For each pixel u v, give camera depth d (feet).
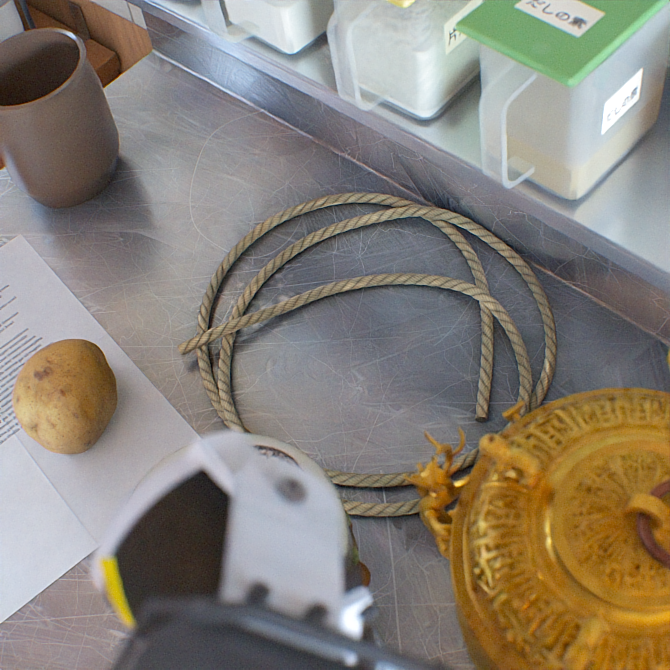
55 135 2.693
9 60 2.808
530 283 2.585
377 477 2.318
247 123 3.058
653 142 1.954
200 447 0.889
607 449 1.509
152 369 2.590
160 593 0.842
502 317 2.505
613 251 1.844
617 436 1.541
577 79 1.585
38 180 2.811
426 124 2.043
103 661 2.169
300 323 2.620
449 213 2.700
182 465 0.890
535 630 1.400
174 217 2.875
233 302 2.681
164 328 2.659
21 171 2.795
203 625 0.686
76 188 2.860
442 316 2.585
